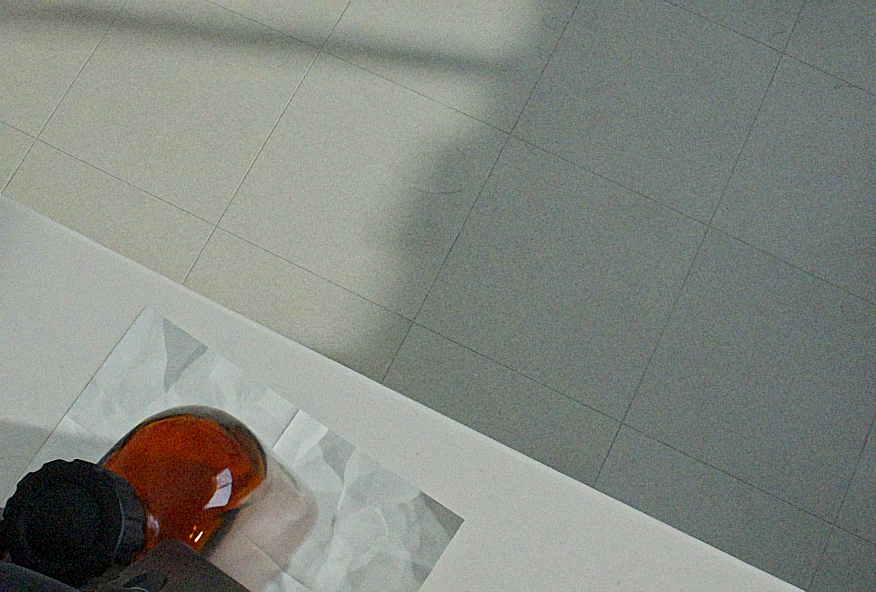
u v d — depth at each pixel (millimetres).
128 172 1414
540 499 451
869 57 1458
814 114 1433
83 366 468
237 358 469
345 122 1432
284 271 1373
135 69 1458
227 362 468
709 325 1349
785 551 1267
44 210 1400
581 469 1298
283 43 1468
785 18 1476
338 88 1447
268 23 1477
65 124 1436
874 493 1286
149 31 1475
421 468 455
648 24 1473
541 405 1321
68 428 460
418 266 1374
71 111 1441
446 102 1440
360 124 1431
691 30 1470
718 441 1306
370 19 1477
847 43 1464
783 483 1291
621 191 1401
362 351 1342
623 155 1416
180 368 467
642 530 446
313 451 457
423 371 1334
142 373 467
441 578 441
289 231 1388
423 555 444
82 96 1447
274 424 460
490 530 447
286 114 1436
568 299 1360
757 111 1434
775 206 1394
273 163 1416
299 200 1401
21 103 1446
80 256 483
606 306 1357
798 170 1409
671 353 1339
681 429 1311
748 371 1331
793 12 1479
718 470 1296
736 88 1444
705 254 1376
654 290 1362
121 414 462
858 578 1257
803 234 1383
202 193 1405
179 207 1399
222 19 1480
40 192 1407
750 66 1454
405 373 1334
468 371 1334
